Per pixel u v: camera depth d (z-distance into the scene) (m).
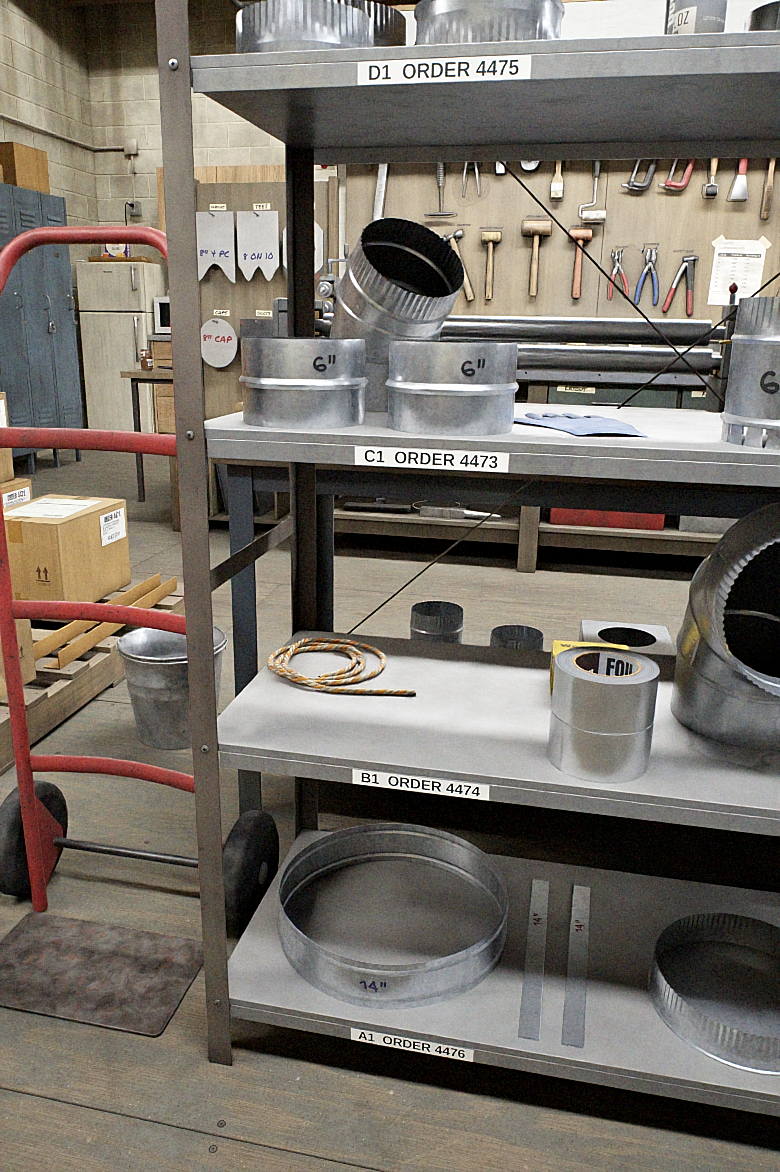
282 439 0.986
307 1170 1.110
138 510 4.901
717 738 1.145
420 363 0.958
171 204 0.934
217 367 4.528
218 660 2.199
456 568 3.856
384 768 1.076
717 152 1.194
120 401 6.991
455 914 1.416
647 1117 1.193
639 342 1.724
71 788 2.005
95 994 1.386
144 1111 1.189
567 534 3.746
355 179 4.158
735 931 1.349
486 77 0.839
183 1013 1.360
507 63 0.832
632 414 1.241
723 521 3.659
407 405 0.981
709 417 1.221
